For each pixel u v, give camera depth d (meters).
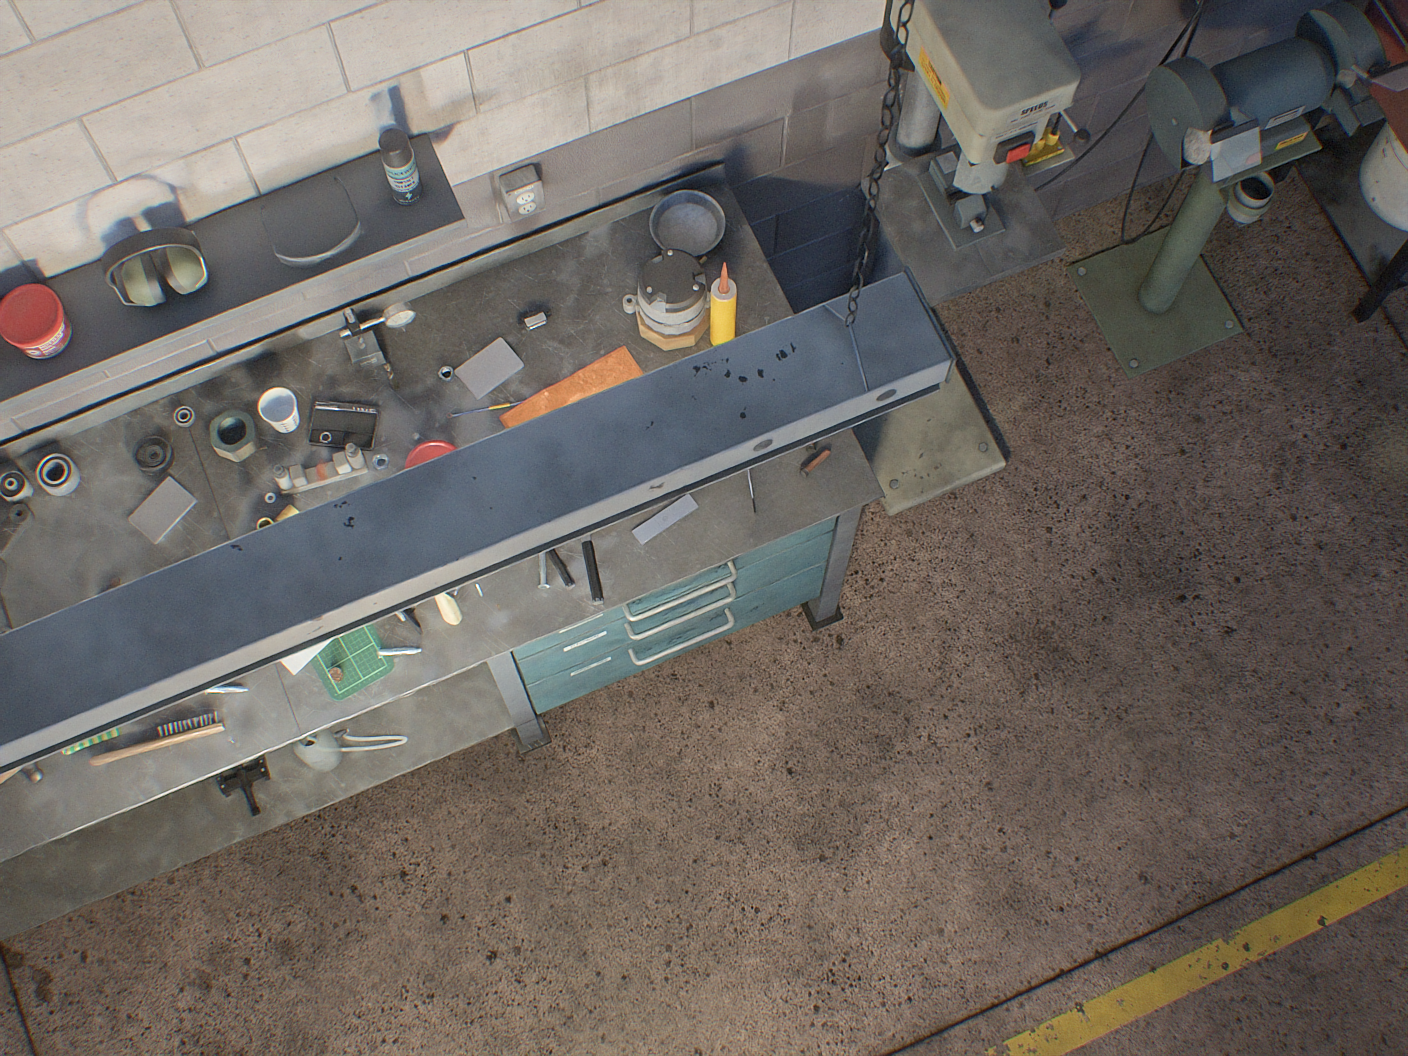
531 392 3.487
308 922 4.037
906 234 3.457
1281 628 4.275
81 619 1.638
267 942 4.021
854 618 4.278
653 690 4.219
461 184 3.278
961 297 4.554
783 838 4.108
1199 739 4.186
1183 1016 3.978
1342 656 4.252
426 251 3.442
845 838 4.108
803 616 4.279
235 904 4.048
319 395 3.483
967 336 4.518
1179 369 4.493
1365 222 4.447
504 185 3.291
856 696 4.217
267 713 3.277
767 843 4.104
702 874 4.080
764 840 4.106
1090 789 4.147
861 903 4.060
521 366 3.496
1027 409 4.455
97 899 3.831
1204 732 4.191
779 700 4.213
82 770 3.240
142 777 3.237
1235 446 4.426
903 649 4.254
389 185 3.033
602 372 3.498
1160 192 4.658
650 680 4.227
